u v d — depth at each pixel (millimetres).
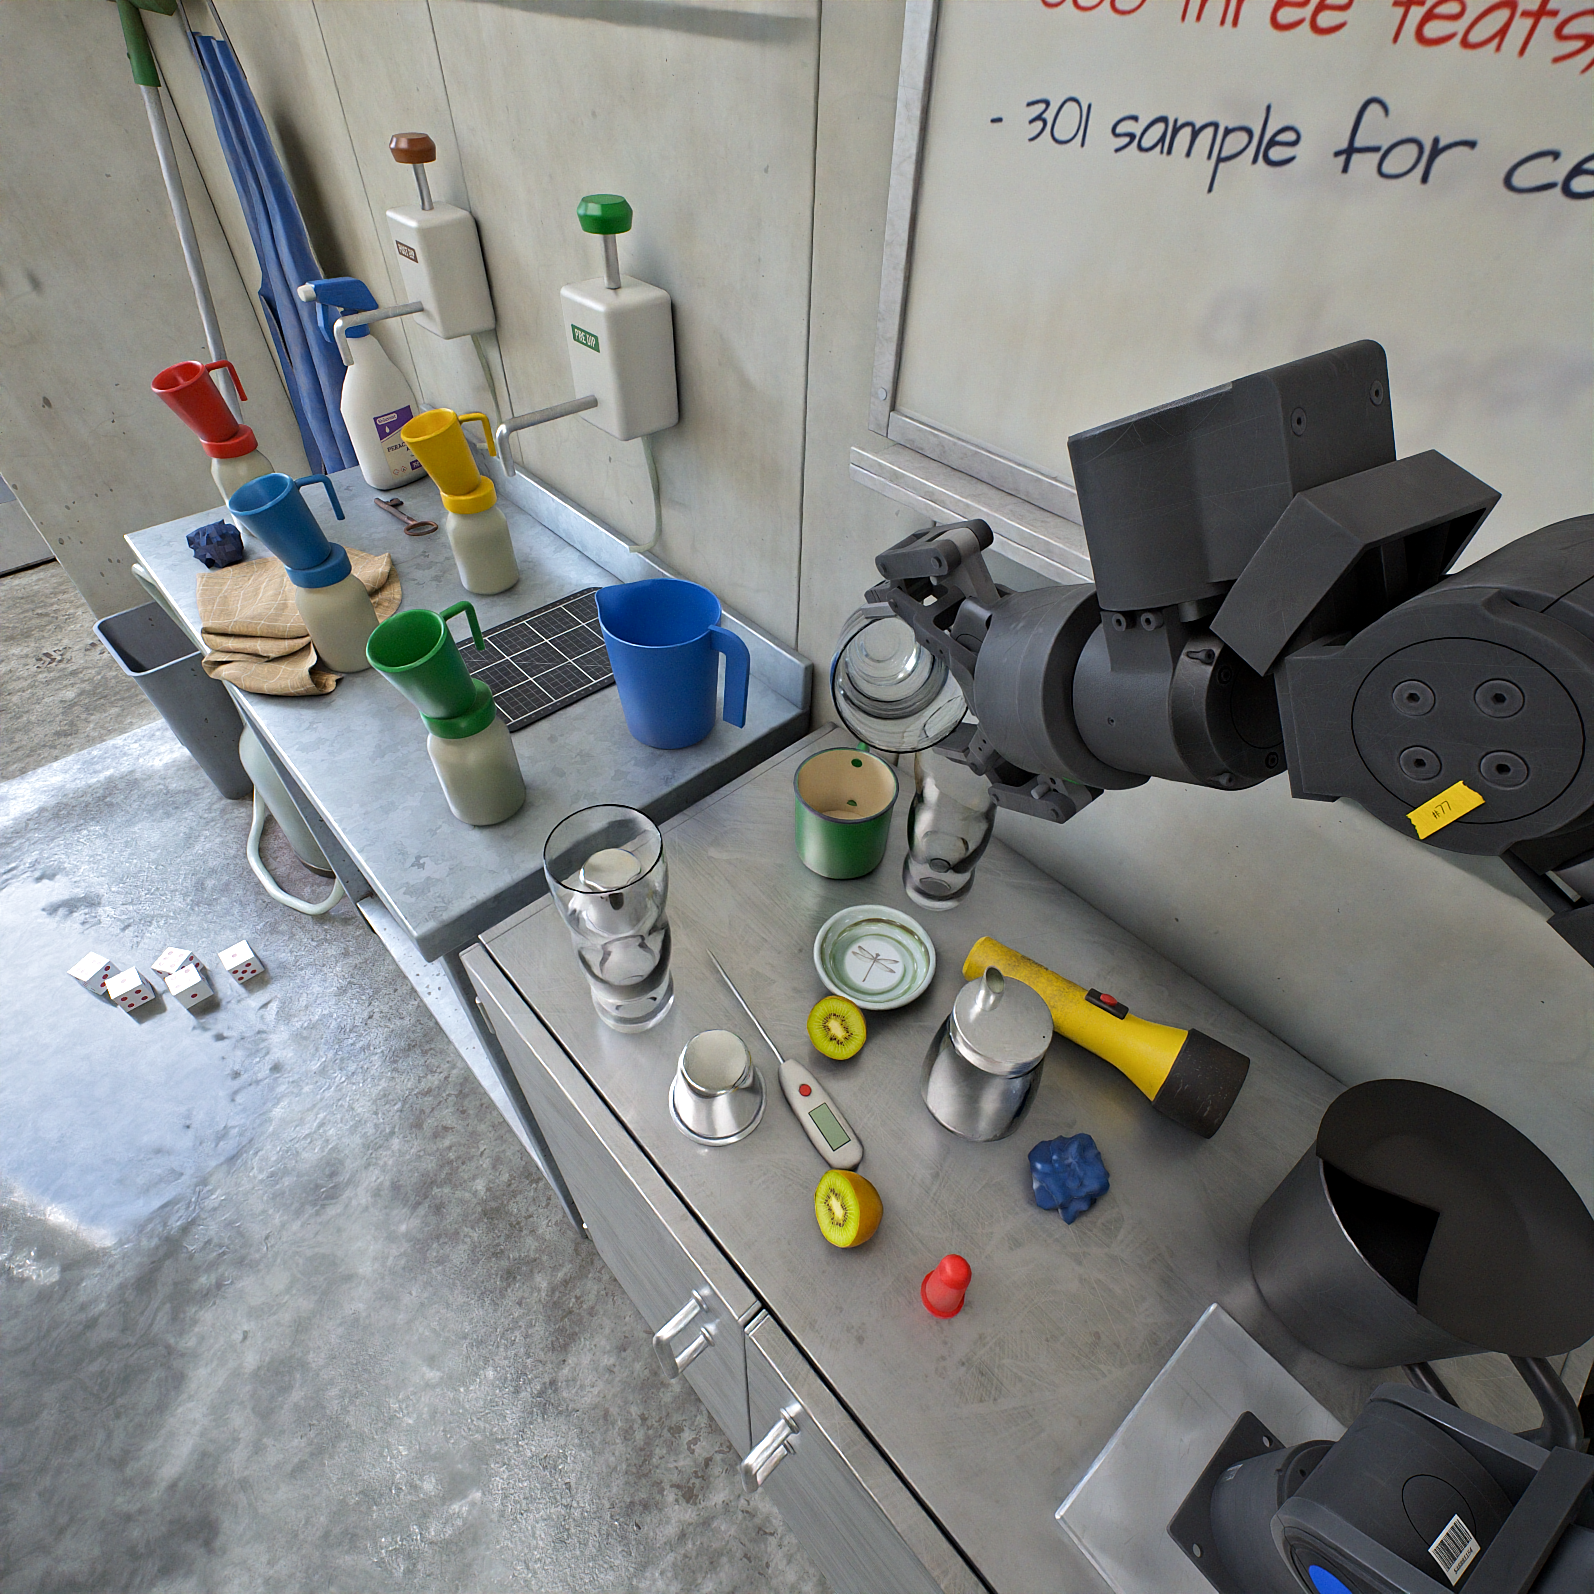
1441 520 199
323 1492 1137
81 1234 1350
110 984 1605
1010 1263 534
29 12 1336
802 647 872
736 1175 568
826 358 661
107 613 1861
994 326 526
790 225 624
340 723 871
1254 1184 571
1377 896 536
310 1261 1331
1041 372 518
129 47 1286
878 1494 456
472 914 722
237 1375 1225
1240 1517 409
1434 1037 553
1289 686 207
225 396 1610
